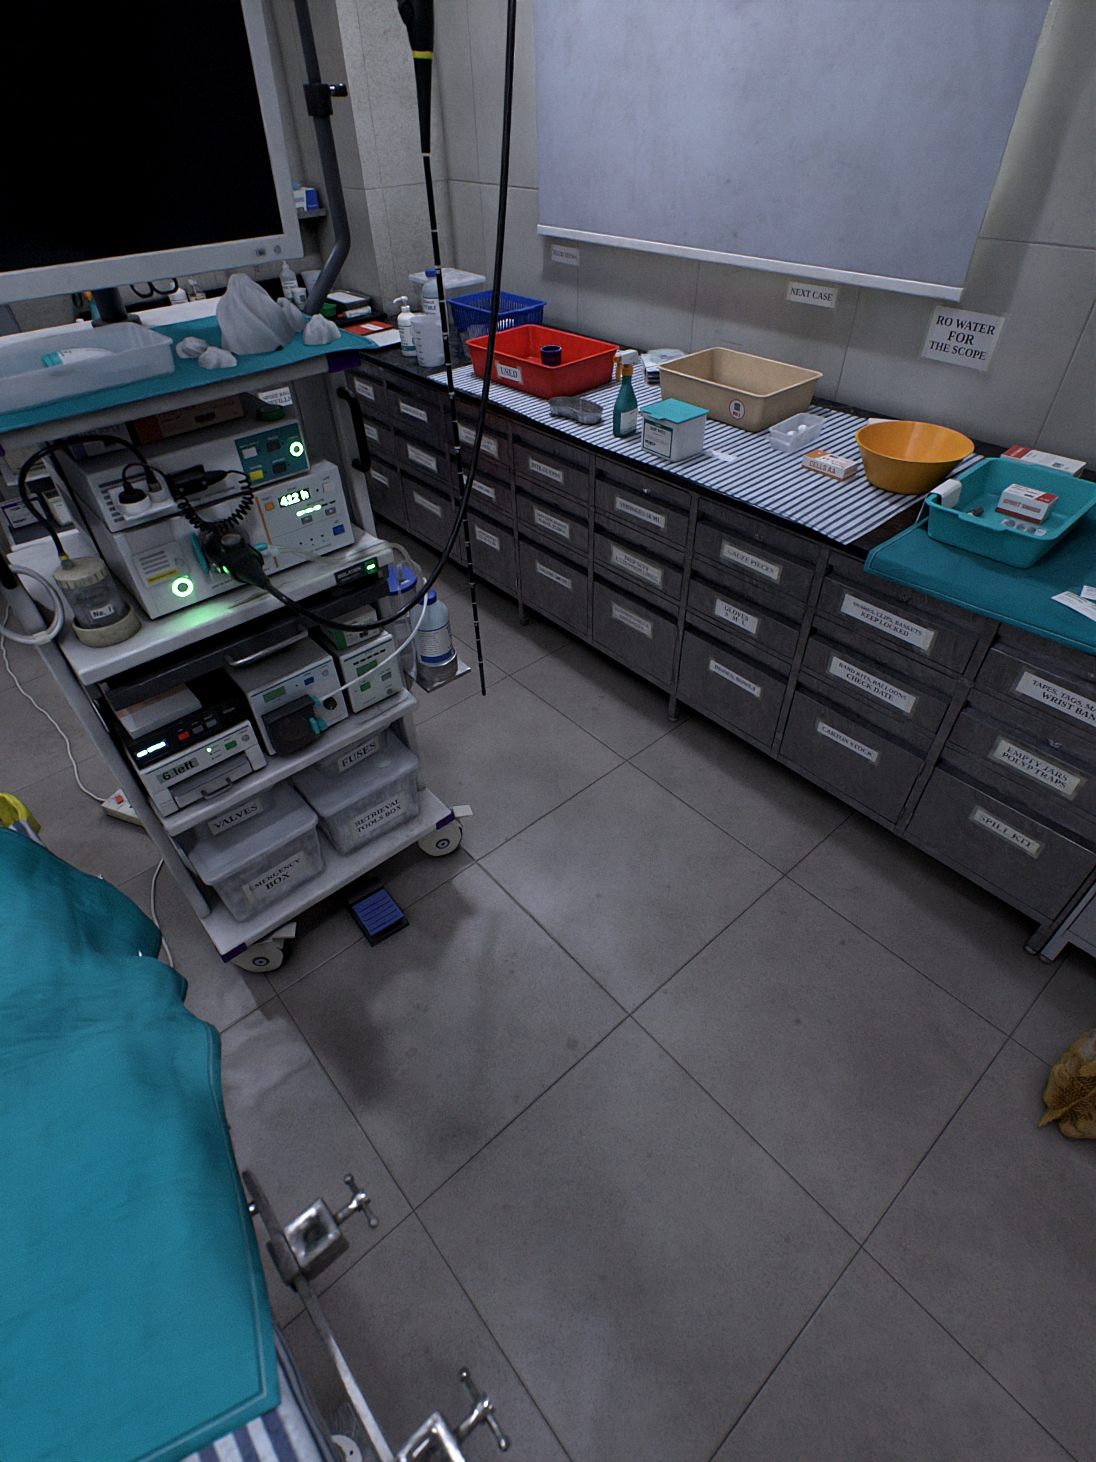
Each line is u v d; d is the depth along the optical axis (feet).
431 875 6.651
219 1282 2.174
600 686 8.605
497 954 6.037
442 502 9.714
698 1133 4.984
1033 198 5.673
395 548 11.257
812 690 6.488
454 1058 5.412
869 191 6.322
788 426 6.801
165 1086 2.665
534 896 6.450
